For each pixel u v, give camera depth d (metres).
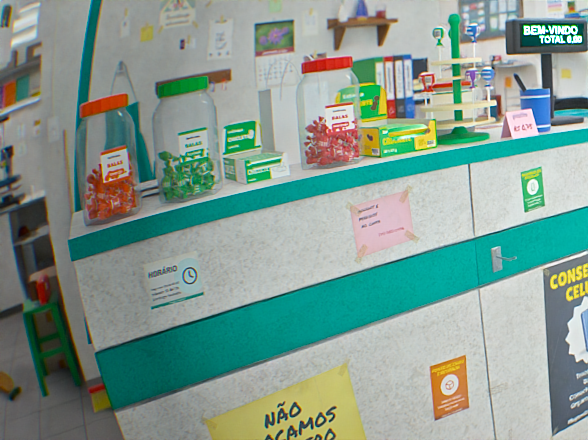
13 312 3.050
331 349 1.017
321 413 1.012
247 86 2.731
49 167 1.920
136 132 2.264
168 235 0.768
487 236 1.247
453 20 1.190
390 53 3.334
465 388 1.259
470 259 1.223
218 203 0.811
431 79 1.174
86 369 2.176
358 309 1.050
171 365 0.788
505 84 5.721
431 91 1.188
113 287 0.700
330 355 1.017
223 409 0.865
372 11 3.189
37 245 3.650
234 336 0.874
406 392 1.150
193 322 0.821
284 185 0.893
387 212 1.066
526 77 5.515
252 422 0.907
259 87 2.776
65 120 1.955
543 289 1.386
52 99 1.858
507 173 1.260
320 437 1.013
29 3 3.034
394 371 1.124
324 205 0.973
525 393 1.393
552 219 1.374
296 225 0.939
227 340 0.865
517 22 1.365
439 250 1.165
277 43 2.800
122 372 0.717
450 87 1.363
